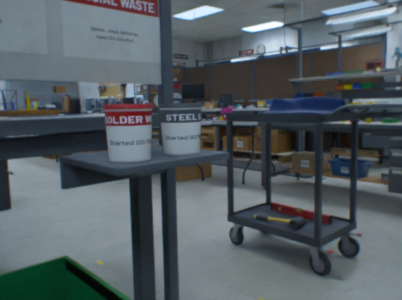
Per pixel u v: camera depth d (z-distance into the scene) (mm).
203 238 2572
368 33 5130
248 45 11187
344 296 1763
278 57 6692
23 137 855
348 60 5752
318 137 1869
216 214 3133
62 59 808
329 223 2197
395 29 5166
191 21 9329
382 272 2003
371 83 5278
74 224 2941
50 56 790
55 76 800
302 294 1789
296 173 4479
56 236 2673
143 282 1096
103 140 993
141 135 710
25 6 750
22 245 2510
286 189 3998
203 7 7994
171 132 794
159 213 3196
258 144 6149
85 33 839
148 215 1093
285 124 3718
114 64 894
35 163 6297
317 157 1883
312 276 1973
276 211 2492
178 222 2938
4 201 2160
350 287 1847
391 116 4602
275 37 10453
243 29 10407
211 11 8347
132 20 920
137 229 1083
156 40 972
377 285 1862
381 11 3301
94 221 3008
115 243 2511
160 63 986
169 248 1034
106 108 704
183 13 8475
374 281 1904
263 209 2546
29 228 2865
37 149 878
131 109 694
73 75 827
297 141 4430
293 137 6603
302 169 4135
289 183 4297
